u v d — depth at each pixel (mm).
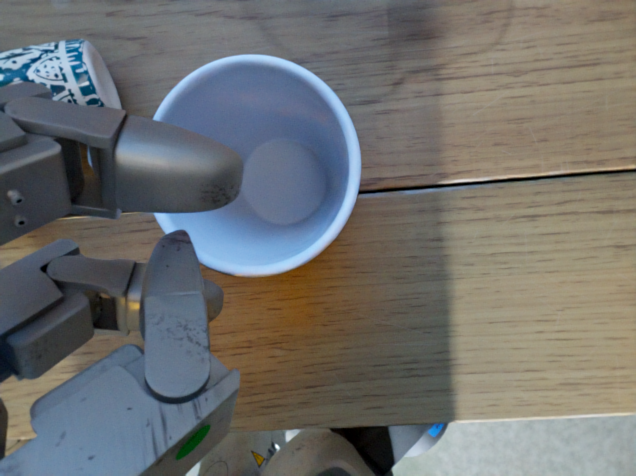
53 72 214
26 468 73
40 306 126
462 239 255
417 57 249
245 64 157
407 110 252
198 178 110
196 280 112
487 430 1145
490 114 249
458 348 260
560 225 250
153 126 109
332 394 268
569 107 245
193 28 258
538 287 254
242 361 270
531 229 252
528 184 250
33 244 275
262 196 255
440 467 1162
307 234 222
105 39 262
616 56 241
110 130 101
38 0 263
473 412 262
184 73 260
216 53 258
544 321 255
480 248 255
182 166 107
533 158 249
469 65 248
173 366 92
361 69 252
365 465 407
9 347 120
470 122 250
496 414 261
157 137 107
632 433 1117
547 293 254
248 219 244
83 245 273
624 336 252
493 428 1144
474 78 248
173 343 96
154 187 108
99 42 262
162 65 261
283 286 265
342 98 254
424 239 257
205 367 94
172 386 89
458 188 253
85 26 262
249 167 254
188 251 120
